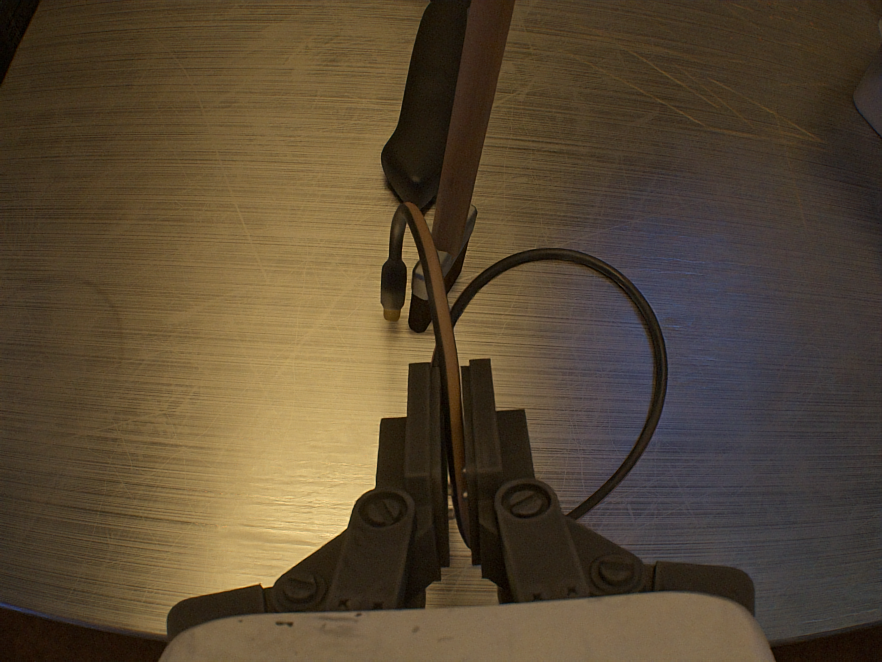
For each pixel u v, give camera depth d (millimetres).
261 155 336
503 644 105
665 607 109
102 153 332
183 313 307
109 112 341
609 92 365
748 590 125
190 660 106
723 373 316
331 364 305
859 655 1103
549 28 378
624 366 314
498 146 347
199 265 315
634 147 354
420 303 283
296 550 278
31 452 281
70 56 353
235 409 295
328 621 112
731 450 304
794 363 321
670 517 292
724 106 370
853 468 305
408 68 360
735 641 101
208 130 340
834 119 377
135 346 301
